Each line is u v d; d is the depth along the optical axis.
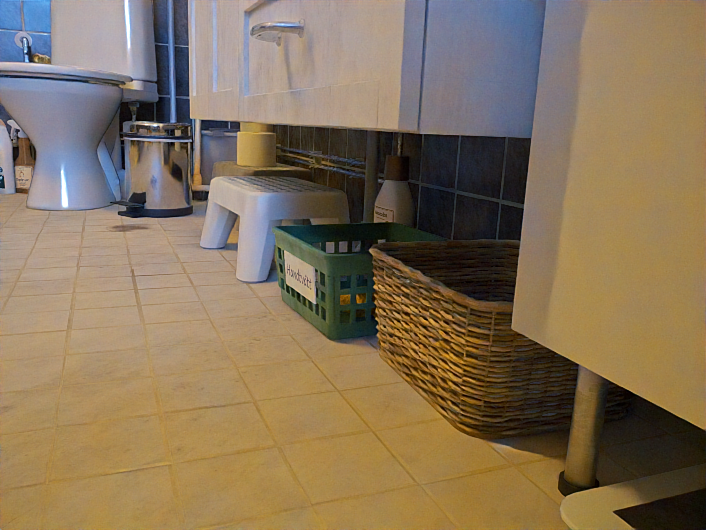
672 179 0.362
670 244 0.365
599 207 0.416
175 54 2.492
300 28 0.672
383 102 0.495
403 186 1.170
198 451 0.571
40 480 0.515
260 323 0.938
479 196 1.161
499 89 0.500
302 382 0.732
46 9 2.292
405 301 0.713
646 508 0.470
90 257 1.318
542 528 0.482
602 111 0.410
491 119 0.504
